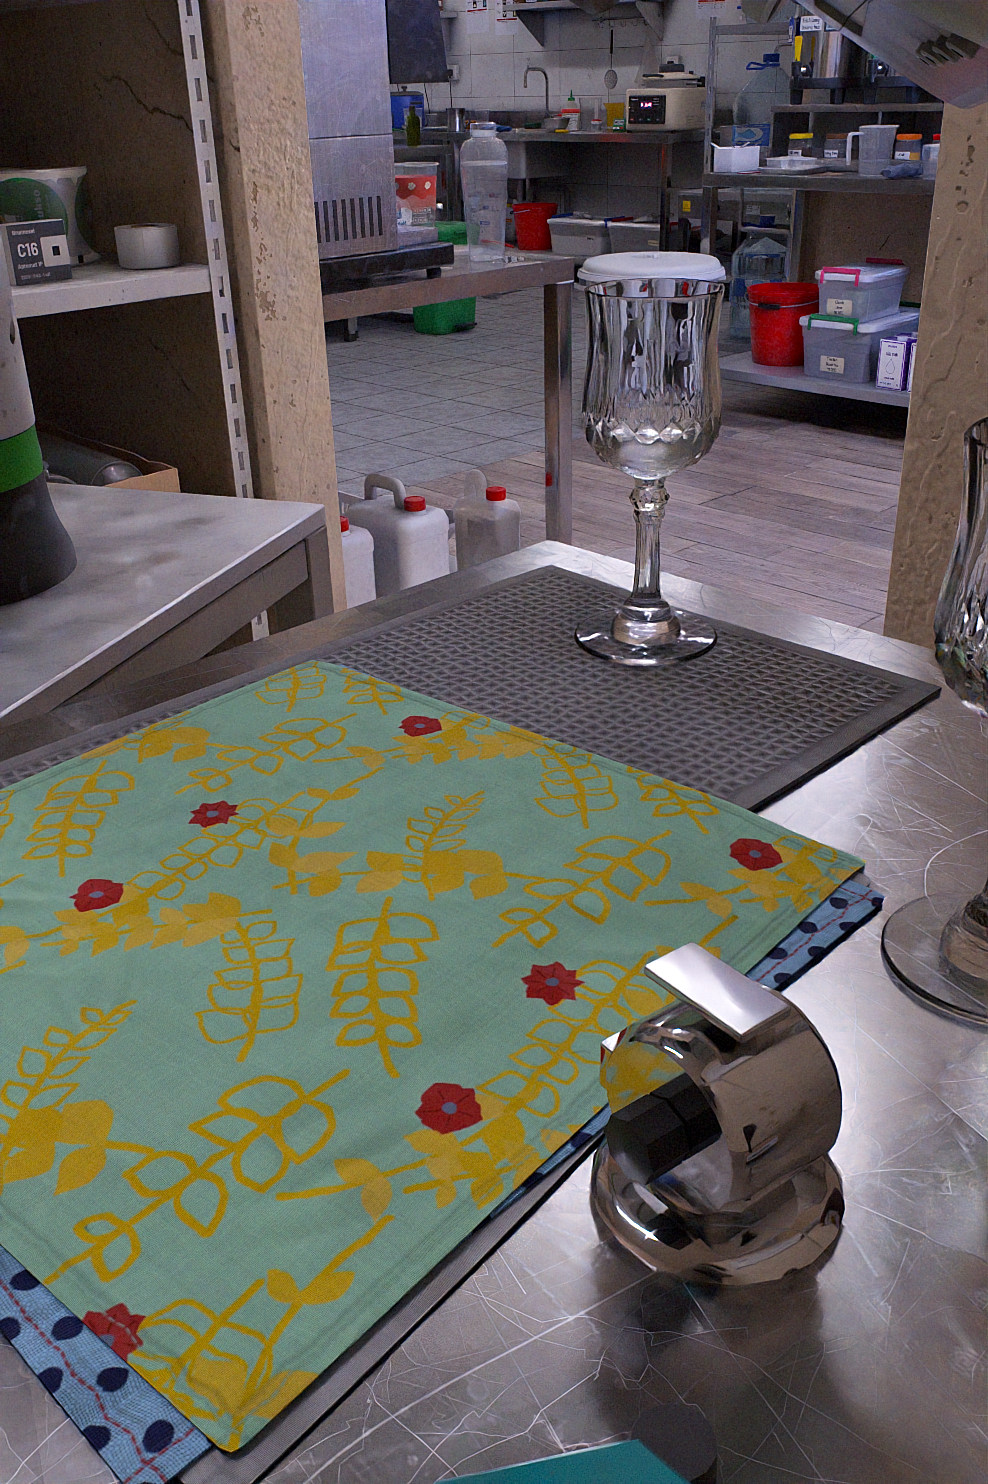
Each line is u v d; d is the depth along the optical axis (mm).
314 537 971
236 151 1774
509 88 8370
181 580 836
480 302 7216
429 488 3938
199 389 2039
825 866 445
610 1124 295
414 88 8963
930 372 1166
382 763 515
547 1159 327
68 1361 280
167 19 1786
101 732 554
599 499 3790
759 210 6632
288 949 405
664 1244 299
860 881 440
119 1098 347
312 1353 279
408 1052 363
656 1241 300
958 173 1090
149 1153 329
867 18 316
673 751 525
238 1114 341
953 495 1189
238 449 1948
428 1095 349
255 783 503
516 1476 217
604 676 592
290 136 1815
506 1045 366
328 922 417
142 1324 287
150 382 2138
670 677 589
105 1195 320
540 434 4501
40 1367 279
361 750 525
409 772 507
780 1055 290
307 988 387
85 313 2216
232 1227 311
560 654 616
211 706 567
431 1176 323
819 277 4262
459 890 432
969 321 1125
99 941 412
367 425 4685
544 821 471
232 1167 326
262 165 1799
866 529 3480
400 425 4672
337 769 511
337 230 2063
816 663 600
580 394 5053
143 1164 327
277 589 930
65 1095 350
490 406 4907
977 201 1086
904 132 4375
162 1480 256
